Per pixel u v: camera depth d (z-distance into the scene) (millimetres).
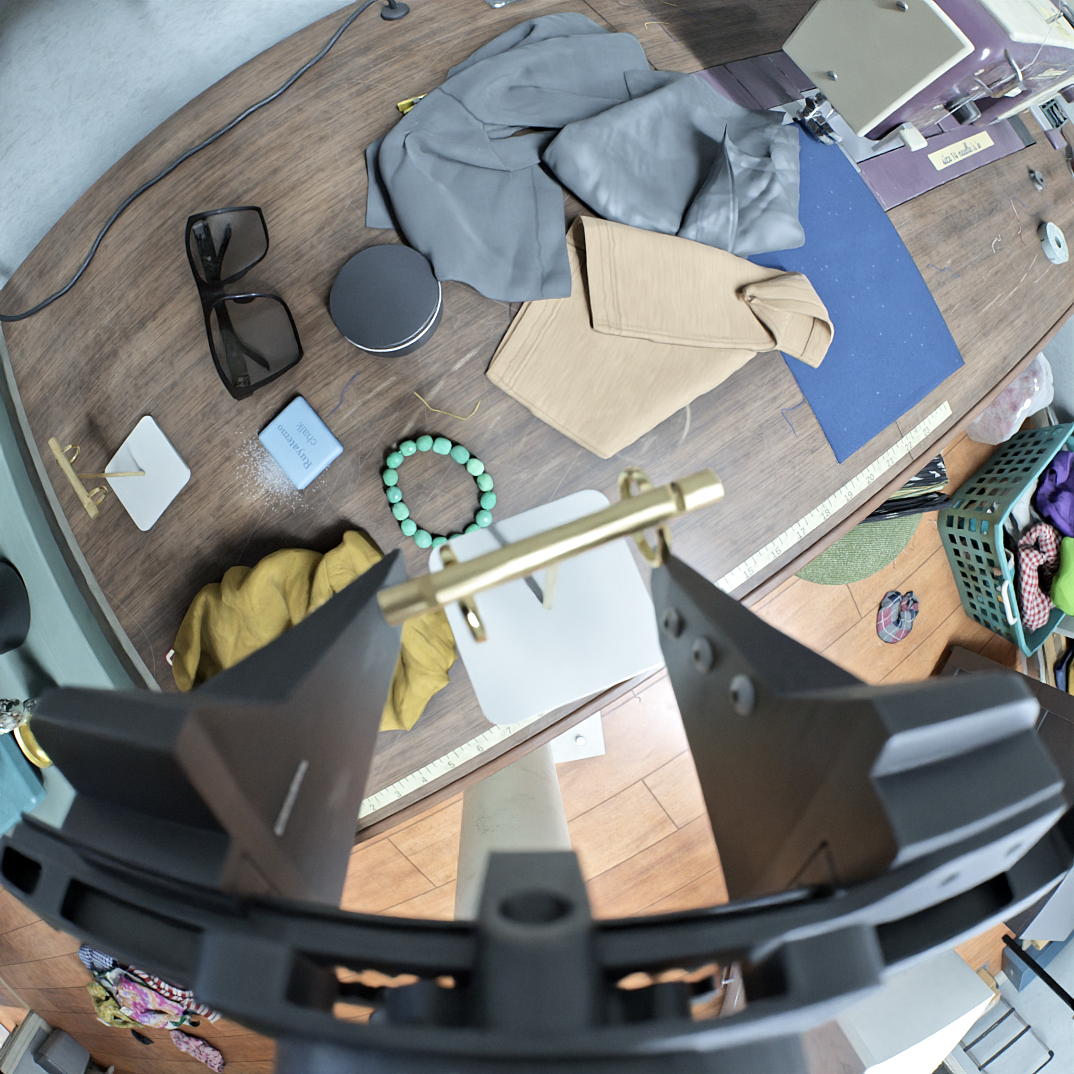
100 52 200
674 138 353
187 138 327
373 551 358
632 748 1216
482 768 400
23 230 303
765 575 400
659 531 105
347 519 374
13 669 322
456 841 1212
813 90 361
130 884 51
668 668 115
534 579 193
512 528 197
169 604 369
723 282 358
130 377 348
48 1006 1227
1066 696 790
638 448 383
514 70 312
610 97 350
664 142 350
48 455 347
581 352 366
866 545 685
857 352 387
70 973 1202
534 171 355
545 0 336
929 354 392
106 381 346
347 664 92
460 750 396
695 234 350
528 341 365
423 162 329
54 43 149
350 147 344
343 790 89
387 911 1224
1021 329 399
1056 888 540
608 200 343
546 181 356
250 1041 1273
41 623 322
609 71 344
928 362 393
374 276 322
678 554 393
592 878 1251
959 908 50
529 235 360
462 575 99
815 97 326
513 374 367
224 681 74
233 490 365
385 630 110
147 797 51
